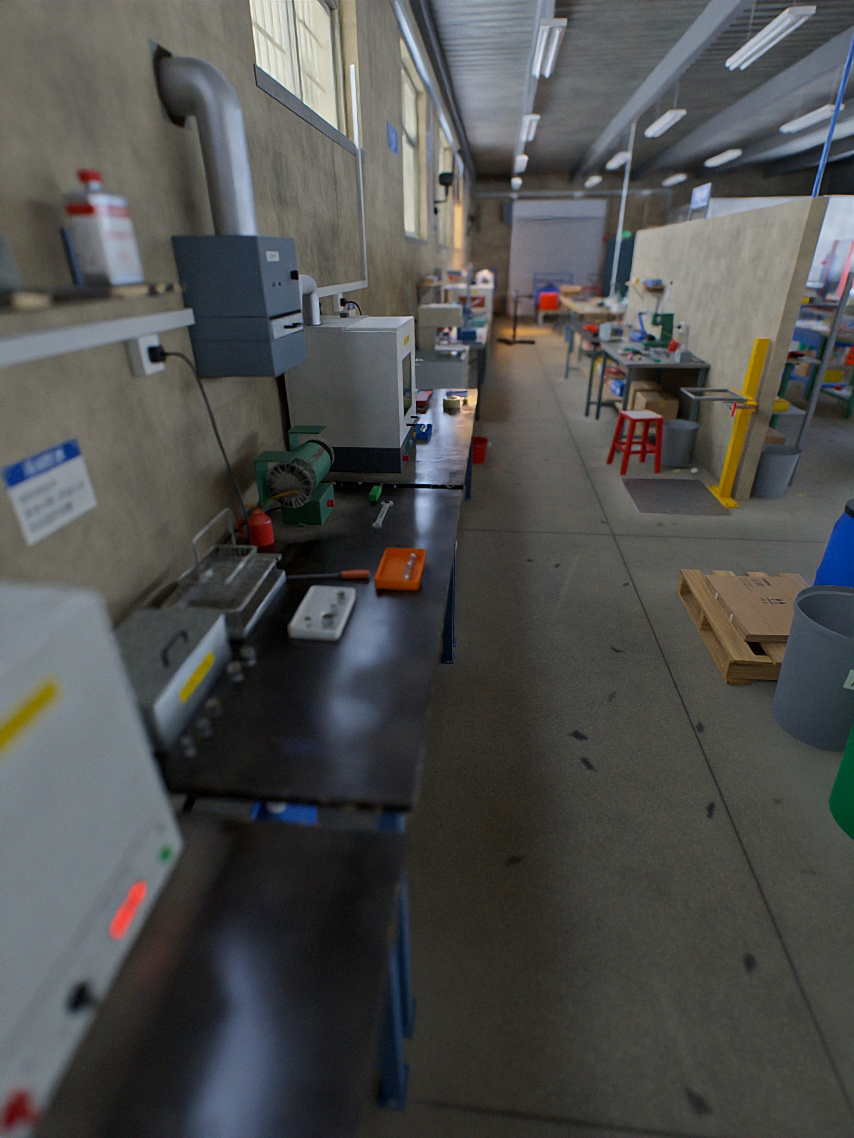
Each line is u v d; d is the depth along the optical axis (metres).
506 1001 1.408
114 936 0.719
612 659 2.602
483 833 1.820
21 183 1.051
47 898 0.604
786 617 2.565
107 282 1.098
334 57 3.366
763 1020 1.368
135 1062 0.653
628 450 4.724
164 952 0.757
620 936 1.540
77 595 0.654
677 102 9.353
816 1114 1.217
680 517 4.014
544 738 2.178
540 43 4.509
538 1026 1.361
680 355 4.920
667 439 4.909
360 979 0.726
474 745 2.150
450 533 1.905
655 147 13.143
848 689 1.962
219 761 1.045
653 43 6.737
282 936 0.773
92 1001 0.649
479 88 8.440
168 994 0.713
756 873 1.694
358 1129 0.601
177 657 1.131
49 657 0.592
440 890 1.657
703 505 4.191
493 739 2.176
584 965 1.478
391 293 4.775
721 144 12.848
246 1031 0.678
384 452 2.406
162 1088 0.632
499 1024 1.366
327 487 2.043
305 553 1.785
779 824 1.839
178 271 1.570
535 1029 1.356
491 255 17.923
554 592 3.129
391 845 0.892
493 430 6.098
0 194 1.007
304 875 0.850
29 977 0.583
